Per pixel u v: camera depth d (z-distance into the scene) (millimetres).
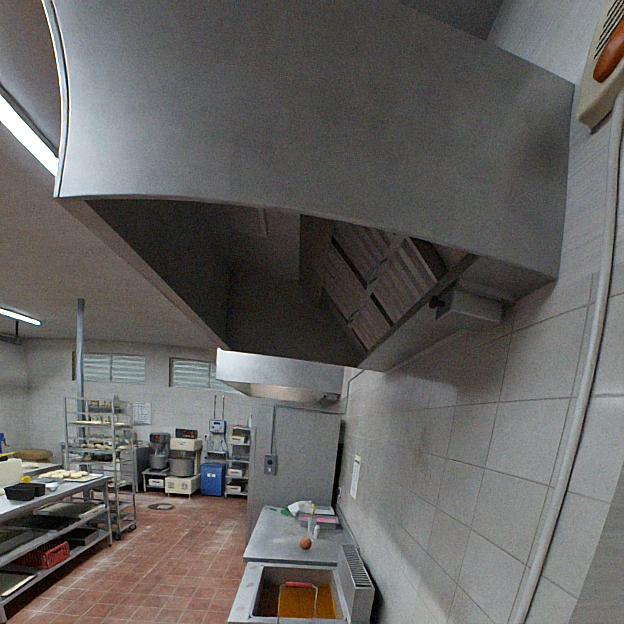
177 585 2985
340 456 3009
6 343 4867
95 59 302
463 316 607
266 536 2147
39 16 680
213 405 6300
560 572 467
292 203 407
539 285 522
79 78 305
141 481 6113
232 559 3701
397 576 1206
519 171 424
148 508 5115
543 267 476
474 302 587
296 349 1546
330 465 2854
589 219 405
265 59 330
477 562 696
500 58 359
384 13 326
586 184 397
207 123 353
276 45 325
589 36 360
